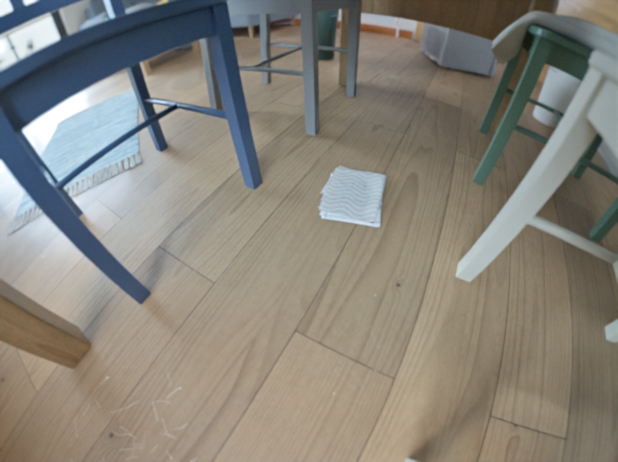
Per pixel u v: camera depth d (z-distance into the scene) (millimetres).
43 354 290
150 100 630
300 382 375
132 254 533
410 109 974
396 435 315
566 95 842
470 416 319
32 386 314
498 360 372
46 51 163
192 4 282
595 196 658
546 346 372
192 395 354
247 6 581
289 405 351
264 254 532
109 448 278
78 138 961
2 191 755
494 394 335
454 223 579
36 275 485
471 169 718
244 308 457
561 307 419
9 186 773
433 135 841
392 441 309
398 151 767
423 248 535
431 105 1015
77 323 416
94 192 687
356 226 576
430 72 1364
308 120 789
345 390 365
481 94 1181
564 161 231
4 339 222
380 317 442
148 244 551
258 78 1232
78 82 225
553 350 364
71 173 415
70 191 692
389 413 338
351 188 644
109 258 360
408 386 362
